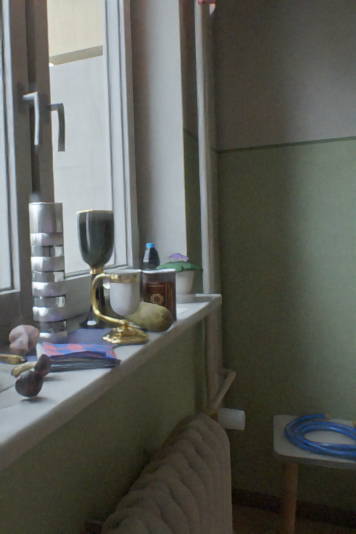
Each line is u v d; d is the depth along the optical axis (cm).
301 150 182.2
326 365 181.3
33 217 83.3
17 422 52.5
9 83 91.6
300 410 185.8
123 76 145.2
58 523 75.8
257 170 189.2
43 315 83.1
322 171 179.4
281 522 172.4
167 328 95.4
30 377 59.1
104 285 109.5
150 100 152.5
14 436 49.5
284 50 183.4
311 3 178.8
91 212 101.4
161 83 150.8
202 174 152.2
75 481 81.1
